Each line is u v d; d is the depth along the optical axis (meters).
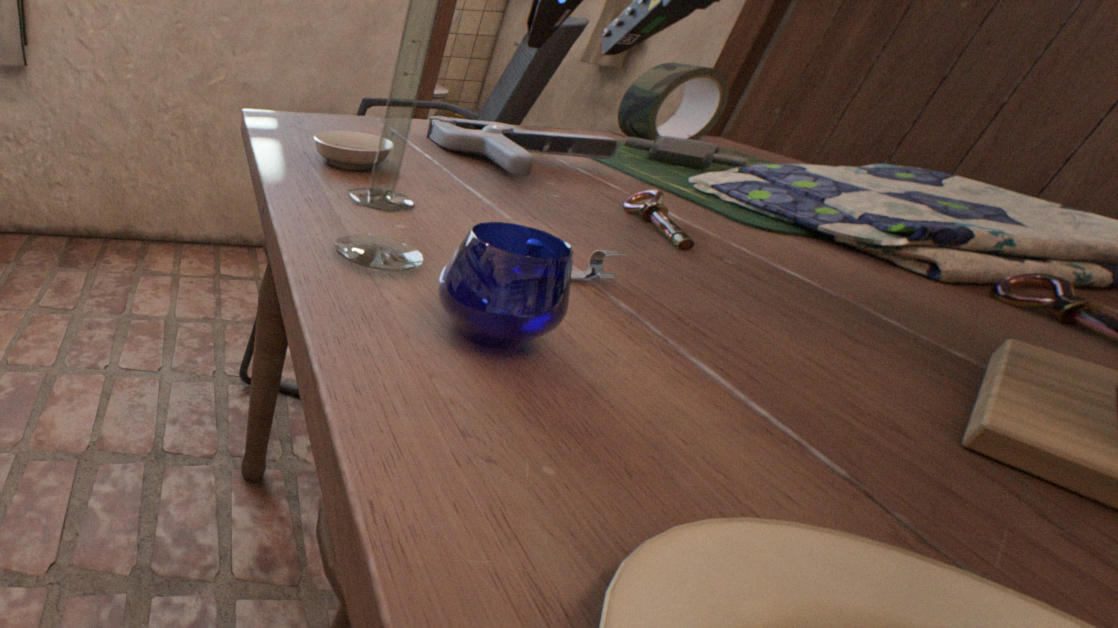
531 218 0.502
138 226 2.238
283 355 1.009
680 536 0.179
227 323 1.739
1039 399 0.267
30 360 1.510
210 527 1.073
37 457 1.209
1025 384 0.278
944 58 1.399
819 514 0.216
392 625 0.168
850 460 0.244
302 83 1.958
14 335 1.615
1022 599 0.166
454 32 3.790
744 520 0.185
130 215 2.215
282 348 0.994
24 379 1.437
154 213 2.209
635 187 0.614
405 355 0.297
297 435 1.310
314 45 1.896
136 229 2.245
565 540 0.199
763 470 0.235
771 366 0.307
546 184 0.603
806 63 1.709
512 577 0.185
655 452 0.242
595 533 0.202
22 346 1.565
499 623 0.171
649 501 0.217
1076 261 0.436
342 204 0.508
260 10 1.844
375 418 0.251
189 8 1.843
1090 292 0.424
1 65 1.877
